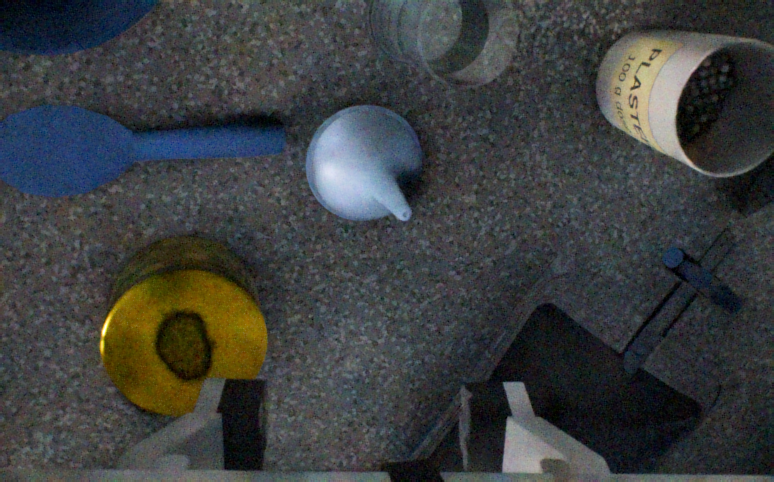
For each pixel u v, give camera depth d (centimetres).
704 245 48.9
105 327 36.9
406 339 46.4
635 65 40.0
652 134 38.9
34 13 34.0
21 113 37.6
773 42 45.5
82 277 41.1
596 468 16.7
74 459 44.2
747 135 39.8
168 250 39.5
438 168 43.5
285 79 40.2
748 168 38.1
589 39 43.0
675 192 47.2
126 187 40.2
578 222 46.5
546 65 43.0
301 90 40.5
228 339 38.4
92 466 44.6
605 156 45.5
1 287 40.4
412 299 45.7
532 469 18.1
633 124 40.5
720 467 55.0
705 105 41.7
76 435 43.8
